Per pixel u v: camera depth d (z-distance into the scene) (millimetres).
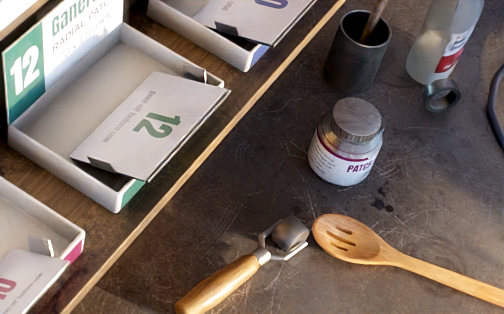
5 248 791
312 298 1248
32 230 805
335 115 1306
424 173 1398
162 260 1240
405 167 1398
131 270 1224
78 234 792
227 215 1296
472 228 1358
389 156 1404
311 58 1485
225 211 1299
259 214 1307
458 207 1374
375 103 1457
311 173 1361
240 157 1355
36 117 869
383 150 1408
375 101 1459
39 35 813
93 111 885
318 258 1284
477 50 1562
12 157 846
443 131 1450
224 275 1208
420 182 1387
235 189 1323
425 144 1429
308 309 1238
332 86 1460
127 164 826
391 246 1316
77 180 830
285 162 1364
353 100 1327
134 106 881
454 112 1476
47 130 864
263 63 962
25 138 832
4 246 791
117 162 830
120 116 873
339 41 1410
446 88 1432
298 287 1254
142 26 960
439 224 1351
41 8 817
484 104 1497
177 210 1287
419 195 1374
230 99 928
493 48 1572
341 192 1352
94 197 832
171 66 925
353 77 1432
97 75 910
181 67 920
